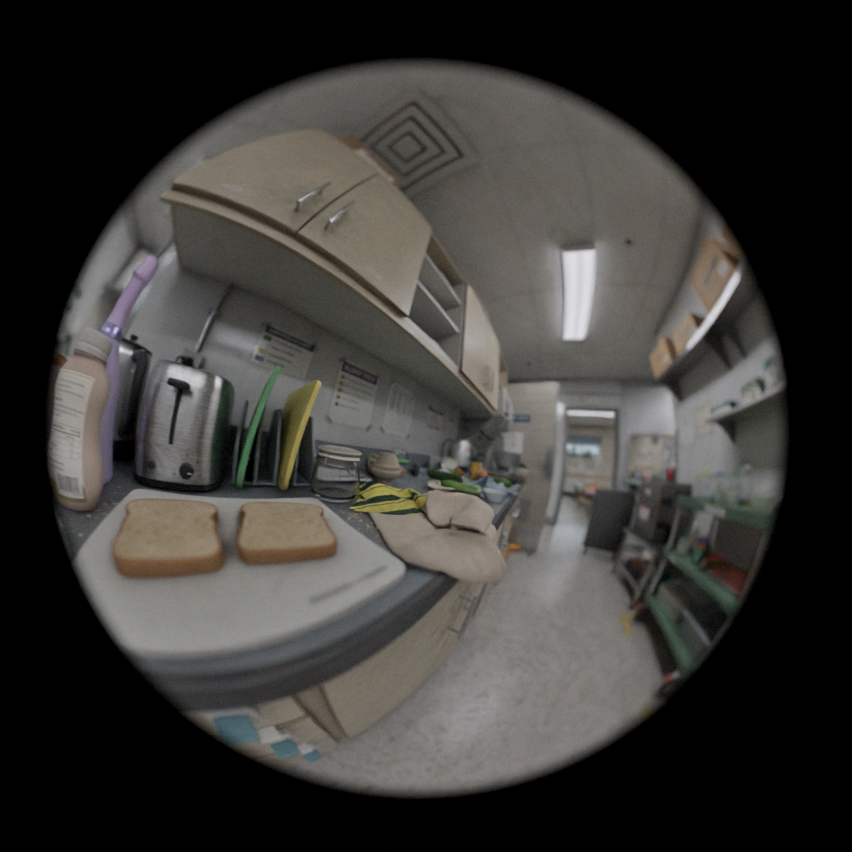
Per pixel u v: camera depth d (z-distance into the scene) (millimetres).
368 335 636
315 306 466
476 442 1357
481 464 901
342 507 291
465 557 173
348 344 698
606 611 417
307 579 97
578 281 832
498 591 940
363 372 773
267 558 95
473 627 625
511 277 1131
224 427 199
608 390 2000
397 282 453
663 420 1246
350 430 742
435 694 221
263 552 93
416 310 742
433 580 141
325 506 253
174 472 106
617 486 1700
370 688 85
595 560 1072
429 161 342
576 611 548
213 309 261
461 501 337
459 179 426
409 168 370
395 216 398
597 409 2104
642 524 663
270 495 245
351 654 54
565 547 1492
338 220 258
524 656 356
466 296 892
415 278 518
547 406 1717
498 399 1484
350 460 317
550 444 1635
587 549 1325
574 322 1272
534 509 1599
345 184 217
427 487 591
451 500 338
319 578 103
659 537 439
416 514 312
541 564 1234
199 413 144
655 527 491
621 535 970
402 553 168
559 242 640
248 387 416
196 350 251
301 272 319
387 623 83
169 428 103
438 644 256
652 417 1403
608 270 611
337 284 377
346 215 268
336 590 96
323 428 643
